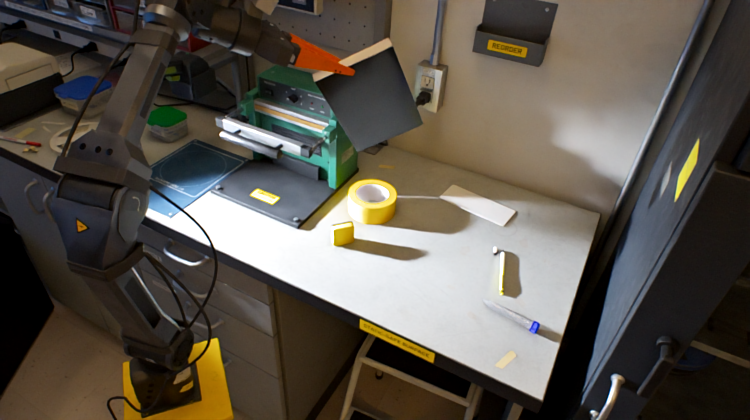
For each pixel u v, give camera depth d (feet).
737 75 2.053
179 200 4.115
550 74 3.852
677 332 2.324
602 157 4.001
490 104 4.226
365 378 6.266
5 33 6.778
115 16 4.905
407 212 4.128
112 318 5.908
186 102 5.448
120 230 1.868
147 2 2.028
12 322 5.974
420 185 4.430
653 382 2.357
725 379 3.526
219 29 2.309
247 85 5.266
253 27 2.372
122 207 1.851
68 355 6.337
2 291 5.787
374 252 3.743
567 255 3.805
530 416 5.960
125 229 1.894
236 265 3.678
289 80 4.051
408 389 6.172
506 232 3.984
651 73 3.509
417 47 4.272
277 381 4.624
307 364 5.006
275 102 4.163
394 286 3.486
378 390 6.145
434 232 3.947
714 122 2.156
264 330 4.215
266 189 4.225
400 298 3.403
